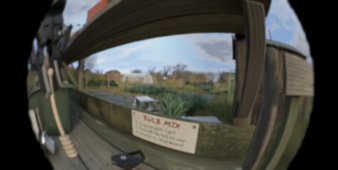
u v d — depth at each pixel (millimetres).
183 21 206
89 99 532
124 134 375
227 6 127
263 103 277
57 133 196
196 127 274
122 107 392
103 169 167
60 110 225
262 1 75
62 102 234
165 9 163
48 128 158
